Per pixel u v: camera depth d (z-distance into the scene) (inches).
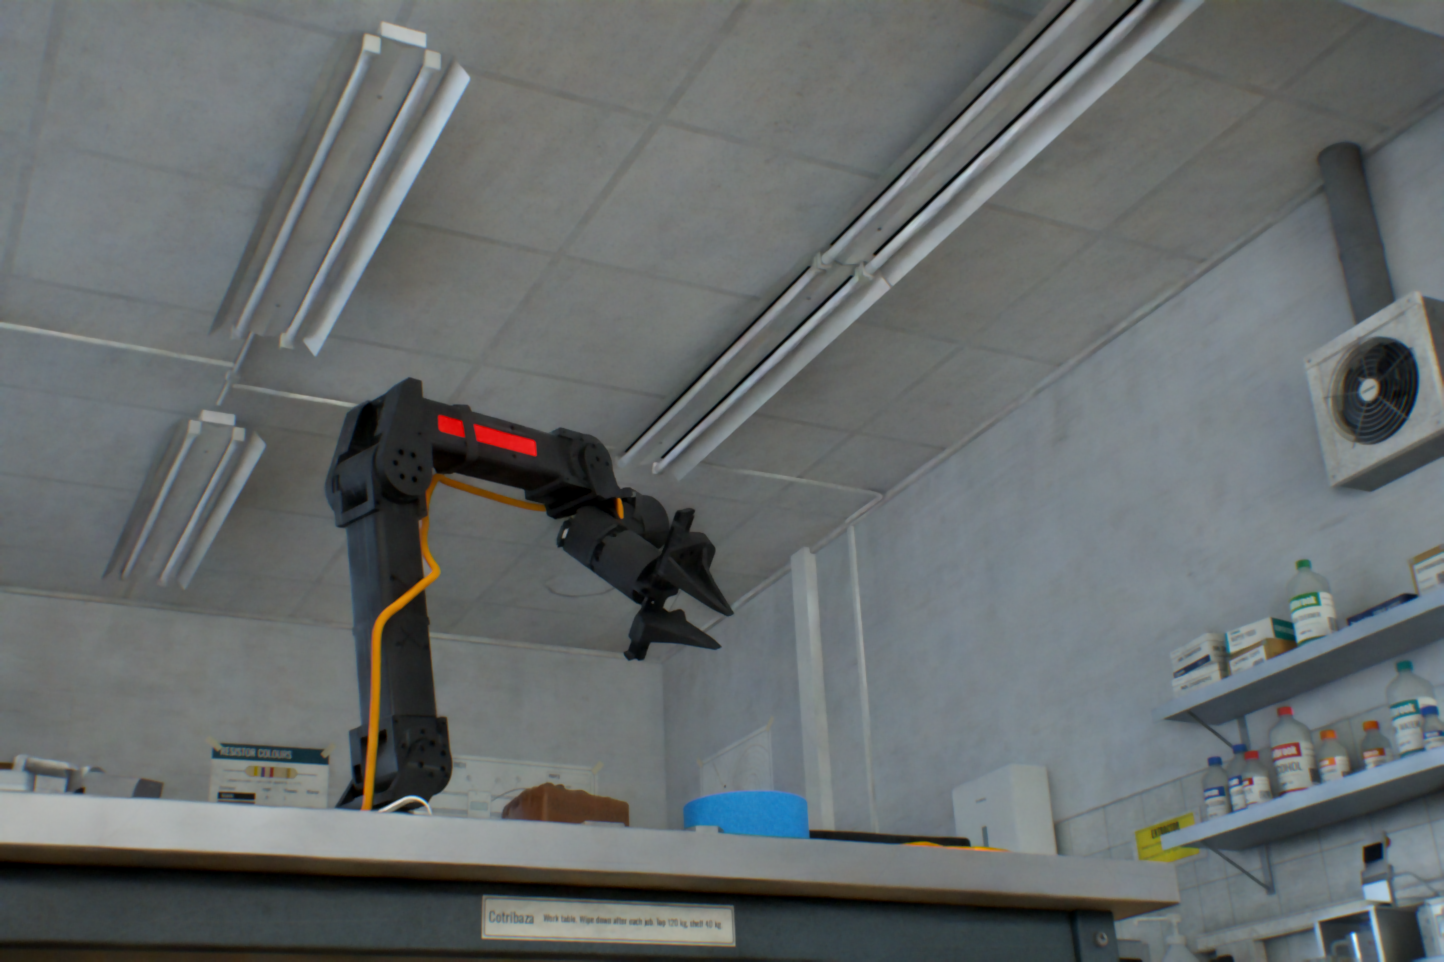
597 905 48.59
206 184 149.80
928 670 205.03
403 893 46.23
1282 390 157.96
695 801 53.46
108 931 42.54
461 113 142.00
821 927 51.59
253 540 224.15
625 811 56.16
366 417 62.62
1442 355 137.98
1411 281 146.06
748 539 231.73
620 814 55.91
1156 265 169.82
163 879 43.60
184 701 240.04
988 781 181.24
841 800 219.01
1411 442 137.22
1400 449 138.16
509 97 140.31
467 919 46.74
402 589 57.95
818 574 233.71
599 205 155.36
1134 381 177.74
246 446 191.26
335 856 43.94
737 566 240.91
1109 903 55.31
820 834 56.01
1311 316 156.06
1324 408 146.32
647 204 155.64
